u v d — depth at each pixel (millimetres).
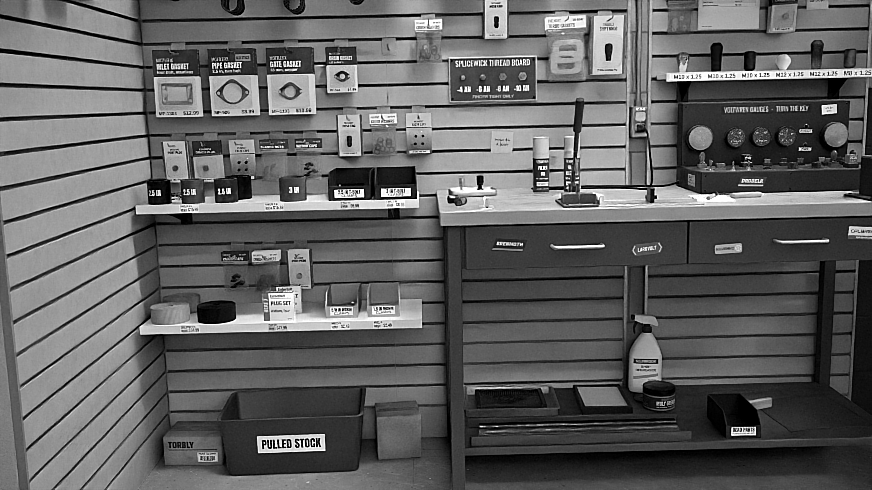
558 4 2930
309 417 2828
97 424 2462
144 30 2925
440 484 2773
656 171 3024
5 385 1985
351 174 2983
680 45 2957
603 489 2712
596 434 2599
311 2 2918
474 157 3007
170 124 2975
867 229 2464
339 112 2977
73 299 2316
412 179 2989
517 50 2952
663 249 2465
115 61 2676
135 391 2786
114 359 2607
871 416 2769
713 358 3139
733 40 2957
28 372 2046
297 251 2993
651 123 3010
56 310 2208
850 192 2679
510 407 2855
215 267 3055
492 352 3118
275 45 2939
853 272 3091
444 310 3091
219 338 3096
